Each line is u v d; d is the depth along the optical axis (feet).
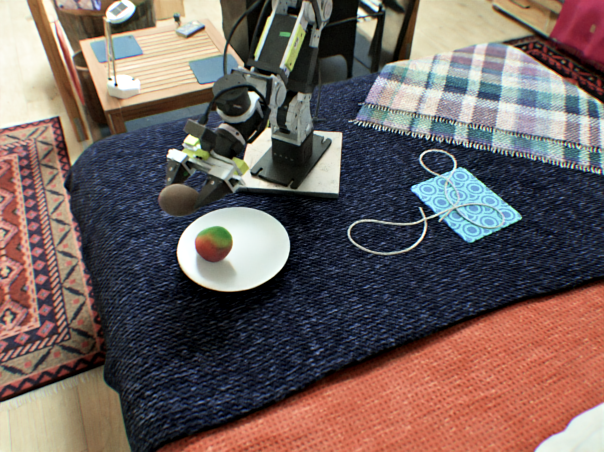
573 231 3.836
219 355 3.103
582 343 3.205
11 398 5.065
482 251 3.693
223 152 3.156
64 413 4.981
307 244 3.728
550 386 3.006
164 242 3.730
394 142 4.577
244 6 7.281
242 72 3.058
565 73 9.435
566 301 3.424
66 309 5.789
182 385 2.973
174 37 7.200
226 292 3.426
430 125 4.717
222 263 3.587
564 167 4.351
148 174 4.251
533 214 3.958
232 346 3.146
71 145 7.884
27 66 9.503
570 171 4.316
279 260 3.530
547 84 5.204
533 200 4.067
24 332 5.582
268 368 3.033
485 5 11.484
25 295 5.920
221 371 3.027
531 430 2.827
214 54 6.867
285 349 3.127
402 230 3.831
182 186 3.092
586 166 4.330
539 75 5.323
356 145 4.543
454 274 3.545
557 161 4.376
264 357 3.090
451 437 2.828
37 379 5.191
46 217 6.789
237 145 3.172
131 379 3.163
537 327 3.283
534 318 3.330
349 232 3.813
